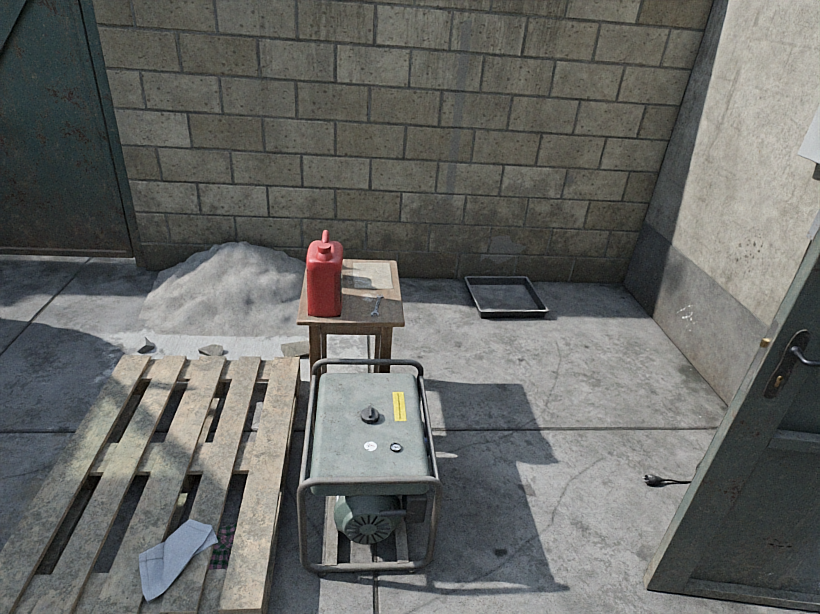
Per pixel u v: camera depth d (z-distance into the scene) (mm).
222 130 3022
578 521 2048
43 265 3398
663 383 2833
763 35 2537
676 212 3192
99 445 2002
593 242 3592
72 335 2800
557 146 3231
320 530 1931
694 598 1817
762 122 2532
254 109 2978
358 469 1639
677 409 2660
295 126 3043
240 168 3142
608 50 2972
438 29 2848
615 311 3448
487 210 3409
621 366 2936
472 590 1782
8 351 2650
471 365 2840
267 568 1649
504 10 2826
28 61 2862
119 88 2867
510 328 3180
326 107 3005
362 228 3400
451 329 3122
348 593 1742
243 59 2845
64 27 2794
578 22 2885
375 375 2034
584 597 1790
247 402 2260
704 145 2949
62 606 1501
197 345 2808
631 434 2481
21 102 2962
